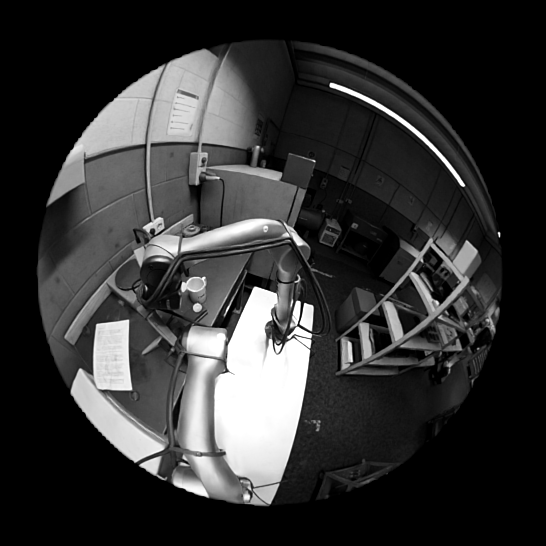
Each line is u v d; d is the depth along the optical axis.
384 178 2.291
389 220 2.848
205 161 0.798
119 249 0.502
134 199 0.492
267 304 0.717
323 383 1.158
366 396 1.045
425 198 2.094
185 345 0.172
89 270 0.332
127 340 0.374
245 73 0.483
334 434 0.743
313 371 1.246
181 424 0.077
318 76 1.092
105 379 0.217
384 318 1.317
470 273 0.350
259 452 0.243
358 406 0.962
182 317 0.273
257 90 0.811
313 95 1.507
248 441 0.271
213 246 0.201
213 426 0.092
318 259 2.744
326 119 1.852
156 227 0.708
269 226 0.234
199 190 1.028
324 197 3.017
